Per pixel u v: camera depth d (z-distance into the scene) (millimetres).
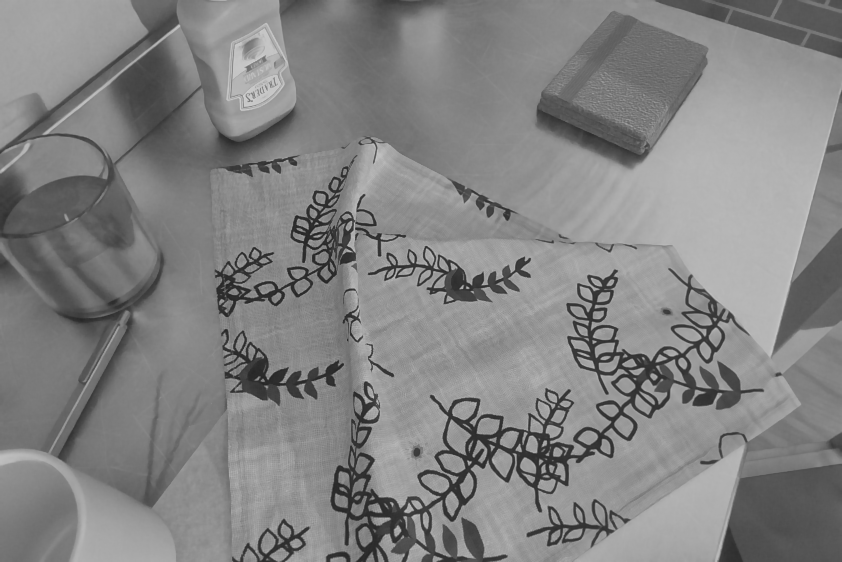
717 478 373
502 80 563
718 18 1868
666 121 523
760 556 857
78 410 381
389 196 485
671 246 453
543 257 445
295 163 502
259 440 371
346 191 452
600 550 350
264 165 500
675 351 415
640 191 494
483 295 430
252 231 465
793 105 552
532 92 555
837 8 1700
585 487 367
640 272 445
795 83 568
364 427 354
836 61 585
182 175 495
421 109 541
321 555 341
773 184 501
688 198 491
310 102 543
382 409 376
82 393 384
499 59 579
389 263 441
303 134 522
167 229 466
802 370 1366
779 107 550
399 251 443
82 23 443
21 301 430
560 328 418
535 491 365
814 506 895
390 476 344
